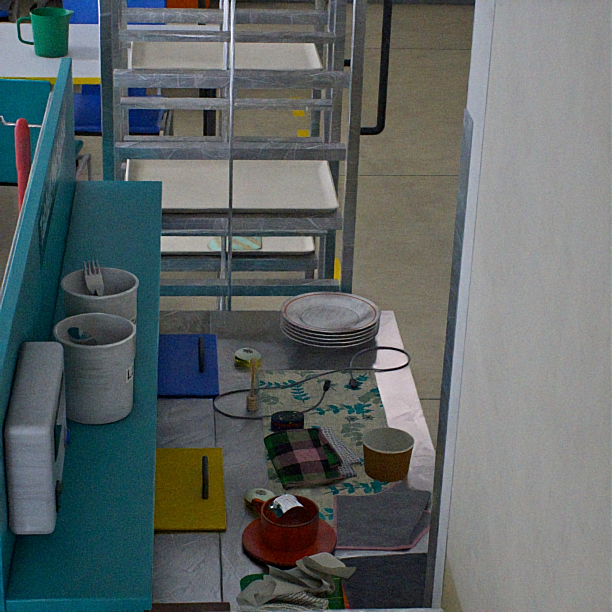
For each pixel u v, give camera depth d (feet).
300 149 10.852
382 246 19.187
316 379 10.010
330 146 10.907
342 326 10.448
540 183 4.186
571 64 3.852
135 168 11.864
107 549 6.459
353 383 9.905
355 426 9.465
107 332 7.551
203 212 11.086
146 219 9.810
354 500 8.661
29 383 6.369
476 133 5.085
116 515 6.695
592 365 3.663
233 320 10.781
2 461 6.051
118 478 6.972
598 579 3.615
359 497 8.682
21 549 6.439
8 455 6.092
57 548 6.454
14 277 6.857
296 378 10.014
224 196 11.410
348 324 10.479
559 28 3.973
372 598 7.815
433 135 23.158
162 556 8.145
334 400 9.760
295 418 9.347
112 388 7.334
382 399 9.798
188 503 8.579
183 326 10.669
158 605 7.716
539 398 4.203
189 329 10.629
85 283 8.022
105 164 10.714
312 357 10.302
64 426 6.781
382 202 20.563
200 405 9.652
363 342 10.378
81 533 6.561
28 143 9.356
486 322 4.927
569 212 3.875
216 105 11.751
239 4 30.009
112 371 7.291
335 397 9.796
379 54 27.096
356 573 8.009
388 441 9.048
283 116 23.763
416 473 8.990
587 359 3.708
